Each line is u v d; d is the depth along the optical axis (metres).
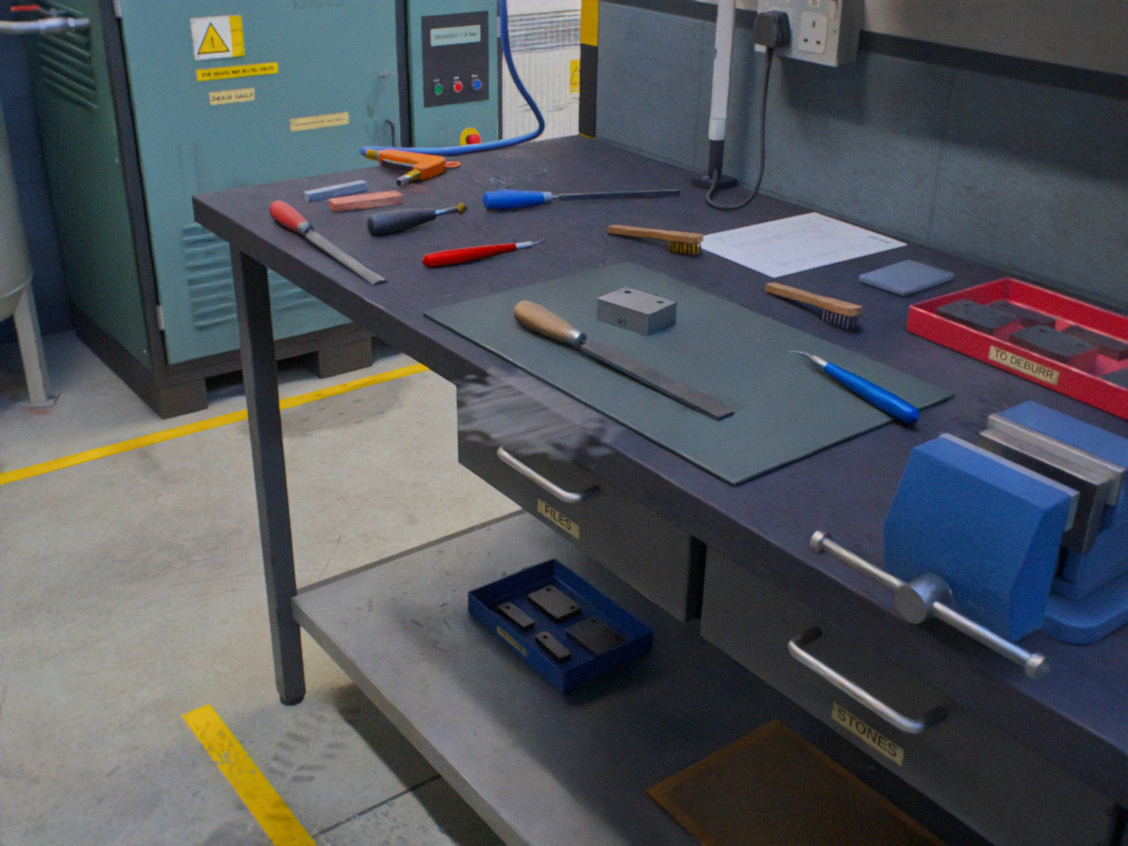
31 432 3.057
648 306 1.311
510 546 2.210
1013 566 0.754
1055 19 1.403
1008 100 1.475
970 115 1.521
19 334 3.111
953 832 1.606
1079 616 0.837
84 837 1.865
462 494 2.819
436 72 3.215
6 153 2.945
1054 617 0.837
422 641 1.952
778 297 1.429
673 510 1.038
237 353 3.183
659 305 1.315
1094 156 1.406
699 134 1.911
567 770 1.695
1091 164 1.412
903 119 1.601
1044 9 1.410
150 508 2.737
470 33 3.234
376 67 3.108
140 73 2.763
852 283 1.477
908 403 1.126
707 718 1.798
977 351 1.268
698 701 1.833
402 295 1.412
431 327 1.326
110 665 2.237
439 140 3.297
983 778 0.877
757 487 1.023
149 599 2.424
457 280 1.461
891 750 0.944
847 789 1.664
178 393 3.127
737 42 1.799
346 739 2.070
